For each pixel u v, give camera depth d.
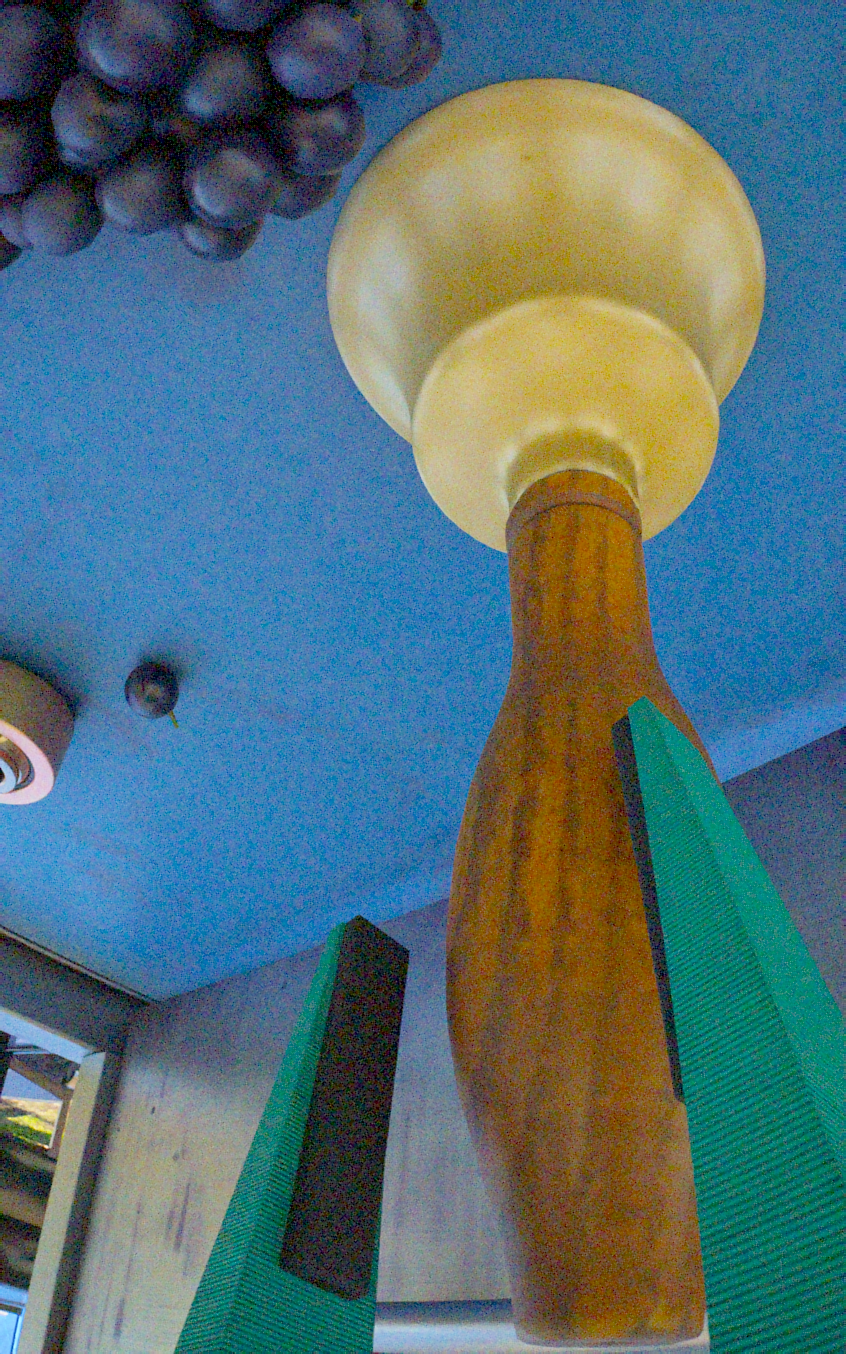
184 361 0.174
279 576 0.215
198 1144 0.314
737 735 0.246
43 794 0.248
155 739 0.263
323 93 0.096
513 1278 0.052
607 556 0.095
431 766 0.264
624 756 0.060
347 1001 0.067
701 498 0.191
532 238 0.121
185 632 0.230
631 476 0.111
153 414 0.184
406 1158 0.246
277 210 0.120
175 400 0.181
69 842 0.311
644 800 0.054
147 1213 0.309
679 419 0.116
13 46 0.091
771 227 0.146
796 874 0.215
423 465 0.128
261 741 0.261
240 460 0.191
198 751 0.266
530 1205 0.052
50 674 0.246
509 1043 0.058
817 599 0.209
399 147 0.138
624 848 0.063
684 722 0.077
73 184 0.110
